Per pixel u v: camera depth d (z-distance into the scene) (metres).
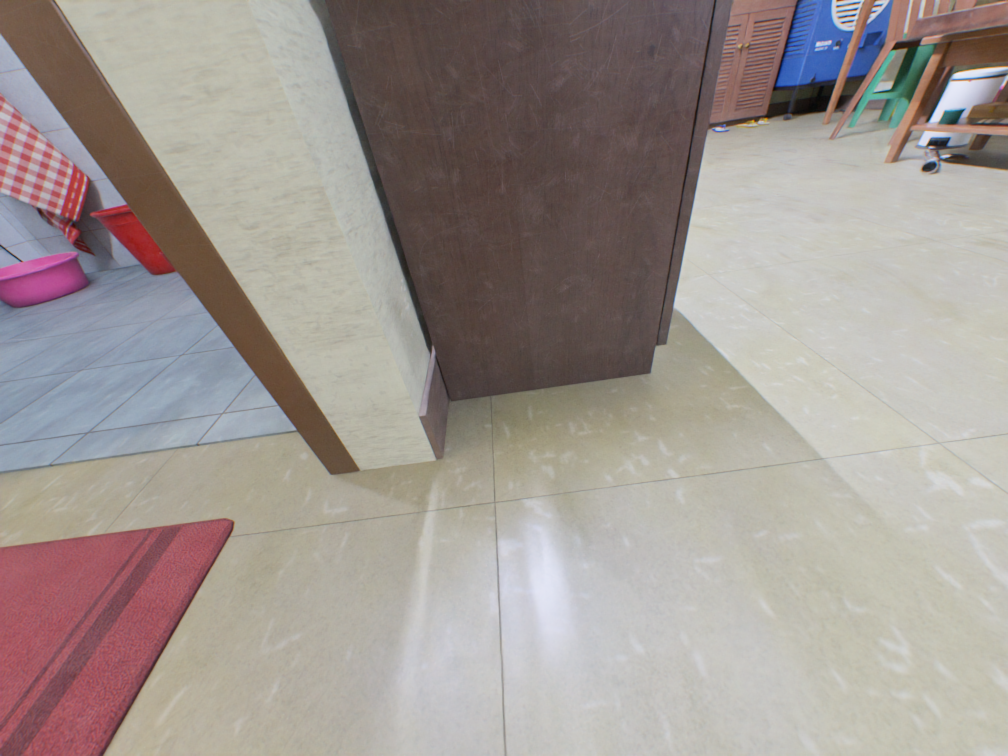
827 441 0.489
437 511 0.483
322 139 0.319
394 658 0.357
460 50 0.358
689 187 0.454
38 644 0.405
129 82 0.257
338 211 0.331
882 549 0.376
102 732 0.333
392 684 0.340
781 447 0.491
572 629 0.357
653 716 0.300
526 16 0.345
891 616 0.331
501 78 0.374
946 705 0.282
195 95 0.264
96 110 0.263
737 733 0.286
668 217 0.476
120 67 0.252
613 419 0.574
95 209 1.745
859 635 0.323
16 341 1.224
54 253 1.860
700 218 1.300
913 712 0.282
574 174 0.436
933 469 0.437
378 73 0.365
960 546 0.368
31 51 0.241
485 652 0.351
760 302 0.793
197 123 0.275
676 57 0.372
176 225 0.317
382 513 0.492
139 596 0.435
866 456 0.463
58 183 1.568
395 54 0.357
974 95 1.509
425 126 0.396
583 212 0.465
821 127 2.530
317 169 0.301
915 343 0.621
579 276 0.521
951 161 1.460
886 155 1.672
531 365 0.620
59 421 0.778
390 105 0.382
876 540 0.383
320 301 0.375
